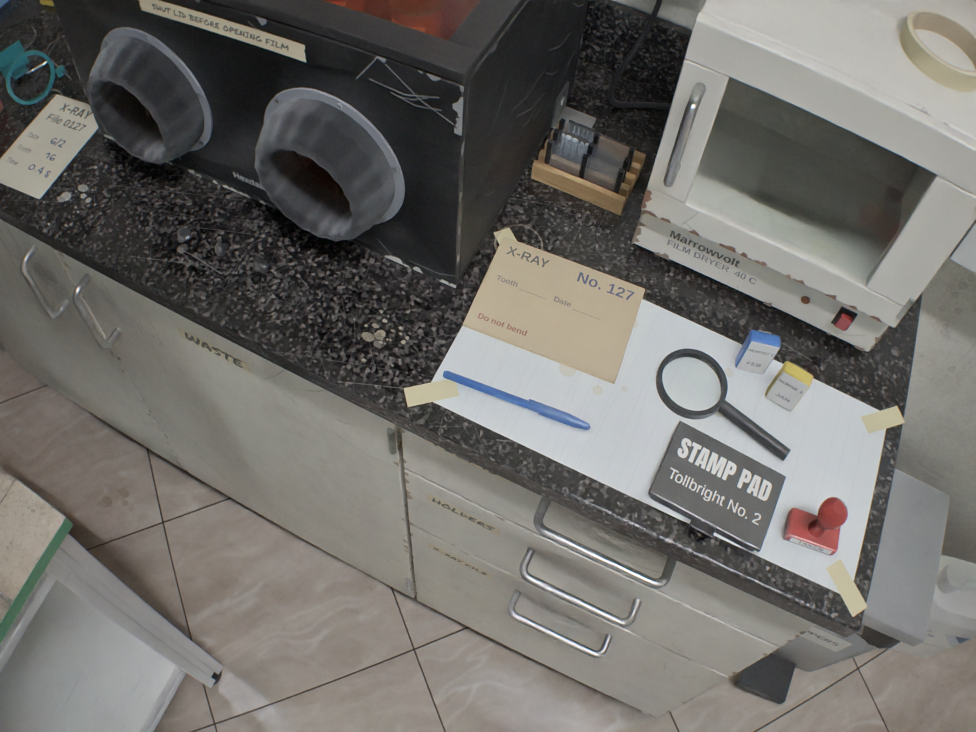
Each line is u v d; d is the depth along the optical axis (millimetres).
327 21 608
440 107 623
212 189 860
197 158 840
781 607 699
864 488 734
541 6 697
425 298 806
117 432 1627
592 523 802
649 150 927
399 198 735
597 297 814
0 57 925
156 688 1169
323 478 1094
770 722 1427
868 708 1441
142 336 1002
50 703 1135
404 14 875
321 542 1395
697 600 837
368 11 999
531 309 802
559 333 790
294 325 781
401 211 753
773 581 686
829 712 1436
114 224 830
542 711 1421
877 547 706
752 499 706
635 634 1020
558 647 1230
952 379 1136
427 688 1429
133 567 1492
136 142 799
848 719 1430
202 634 1442
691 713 1430
